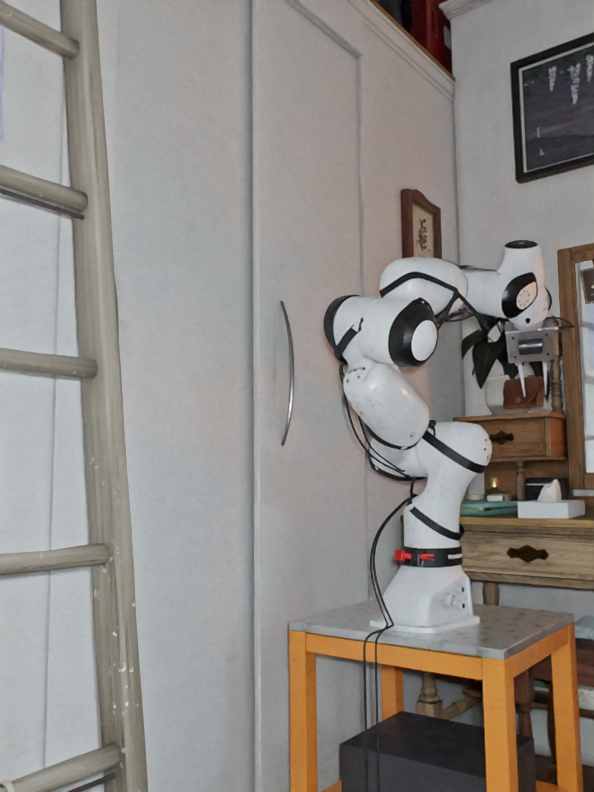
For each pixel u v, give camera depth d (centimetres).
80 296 105.8
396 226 217.5
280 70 179.4
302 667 138.9
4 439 112.7
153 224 146.2
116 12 136.6
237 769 152.8
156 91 149.8
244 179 169.8
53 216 122.9
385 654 128.9
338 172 196.7
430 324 121.0
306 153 185.4
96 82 110.7
